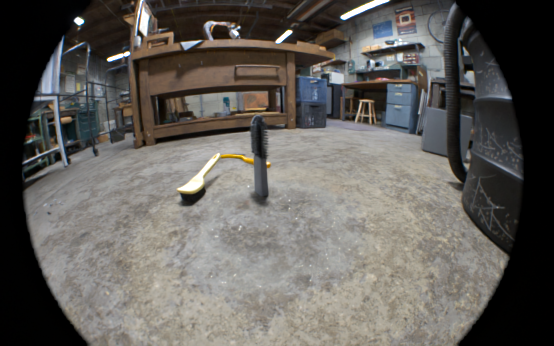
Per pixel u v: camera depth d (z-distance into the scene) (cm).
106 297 13.1
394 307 14.1
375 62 242.1
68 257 15.9
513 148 10.3
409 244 23.8
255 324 14.9
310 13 237.4
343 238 28.2
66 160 96.5
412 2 125.6
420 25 139.5
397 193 41.8
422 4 112.1
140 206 38.1
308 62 178.8
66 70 134.2
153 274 19.8
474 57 16.6
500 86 10.4
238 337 13.2
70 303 8.4
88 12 78.1
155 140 134.2
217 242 28.2
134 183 52.6
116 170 68.7
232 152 88.1
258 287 20.0
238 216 35.9
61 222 24.3
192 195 41.2
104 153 125.7
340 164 66.5
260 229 31.8
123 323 10.8
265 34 406.9
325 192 45.0
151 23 106.5
